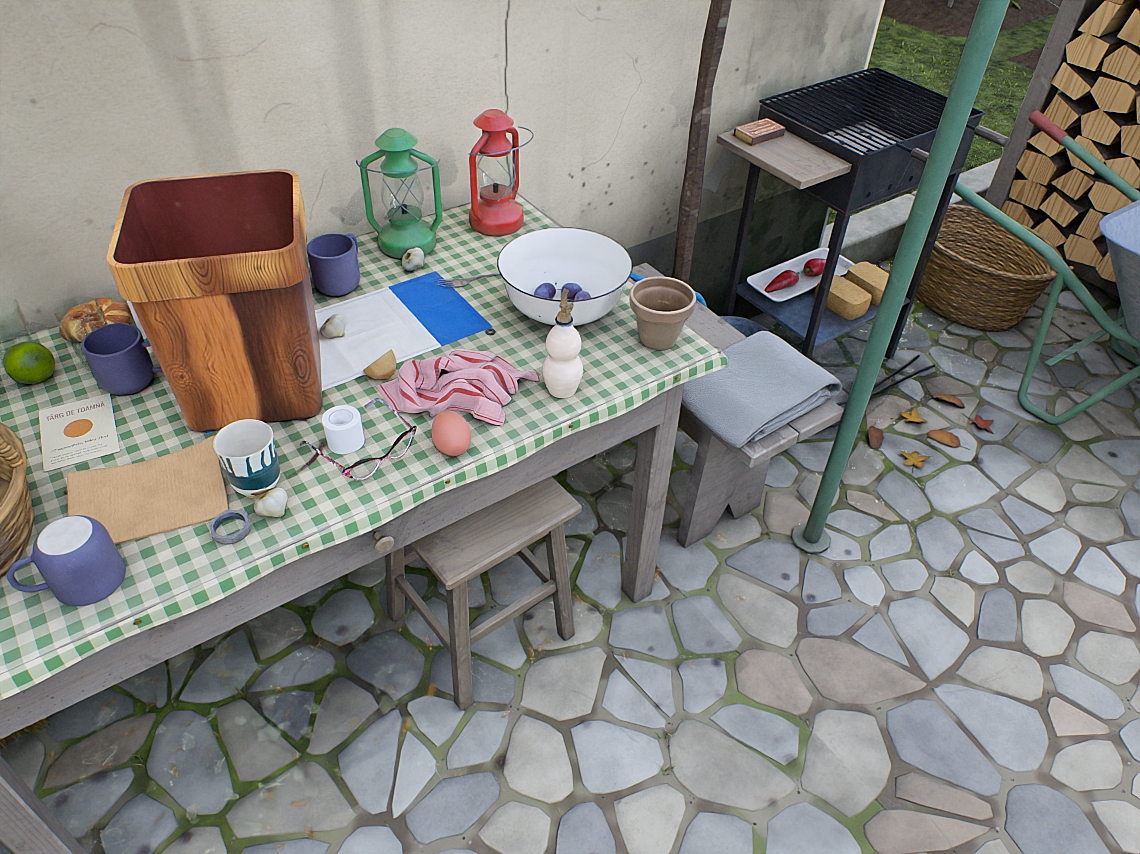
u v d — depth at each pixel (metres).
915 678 1.915
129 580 1.139
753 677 1.903
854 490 2.333
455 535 1.596
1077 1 2.673
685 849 1.631
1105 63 2.666
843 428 1.917
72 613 1.099
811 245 2.858
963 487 2.345
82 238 1.518
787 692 1.878
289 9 1.495
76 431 1.339
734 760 1.763
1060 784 1.749
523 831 1.648
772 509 2.268
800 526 2.216
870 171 2.074
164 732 1.773
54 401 1.390
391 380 1.452
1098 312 2.353
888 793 1.726
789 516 2.251
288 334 1.248
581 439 1.494
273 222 1.364
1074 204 2.927
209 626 1.233
